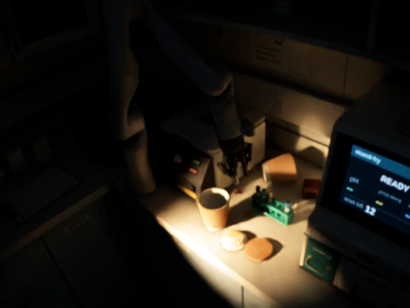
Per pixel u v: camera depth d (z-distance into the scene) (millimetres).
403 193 684
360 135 725
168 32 882
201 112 1350
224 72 909
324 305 880
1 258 1130
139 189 1303
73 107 1780
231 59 1442
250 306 1086
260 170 1371
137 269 1745
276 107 1334
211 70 881
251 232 1122
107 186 1387
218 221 1104
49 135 1733
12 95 1491
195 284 1343
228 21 978
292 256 1027
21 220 1239
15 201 1331
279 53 1251
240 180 1334
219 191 1143
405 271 699
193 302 1477
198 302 1429
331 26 884
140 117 1165
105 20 875
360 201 767
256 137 1310
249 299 1066
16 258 1201
